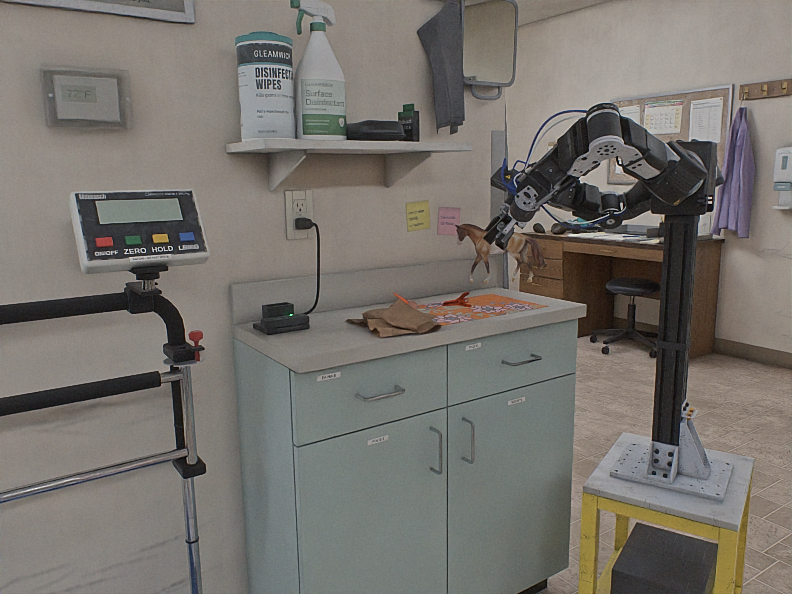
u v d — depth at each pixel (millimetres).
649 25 4339
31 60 1173
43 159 1206
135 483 1389
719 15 3943
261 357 1328
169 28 1297
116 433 1351
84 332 1288
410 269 1698
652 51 4342
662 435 1492
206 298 1419
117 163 1278
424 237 1731
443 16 1602
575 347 1646
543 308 1569
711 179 1369
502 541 1595
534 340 1557
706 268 4017
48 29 1181
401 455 1375
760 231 3885
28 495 1118
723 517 1315
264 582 1474
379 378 1313
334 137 1367
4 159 1171
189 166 1358
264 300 1477
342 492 1302
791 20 3614
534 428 1602
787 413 3133
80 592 1356
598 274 4664
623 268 4656
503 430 1541
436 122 1622
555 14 4935
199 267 1400
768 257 3863
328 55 1344
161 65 1298
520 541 1634
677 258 1413
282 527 1338
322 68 1333
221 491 1504
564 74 4980
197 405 1442
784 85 3662
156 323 1365
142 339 1354
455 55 1600
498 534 1583
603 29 4642
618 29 4540
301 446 1235
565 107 5008
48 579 1317
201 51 1338
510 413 1546
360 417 1300
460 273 1797
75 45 1209
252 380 1388
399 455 1371
